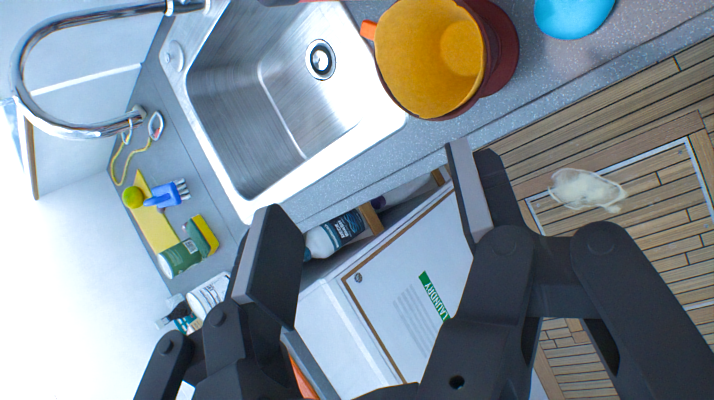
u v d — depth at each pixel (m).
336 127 0.846
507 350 0.062
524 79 0.397
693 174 1.020
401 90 0.395
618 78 0.326
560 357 1.558
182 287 1.295
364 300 1.060
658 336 0.054
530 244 0.077
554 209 1.360
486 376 0.059
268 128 0.915
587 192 1.262
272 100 0.938
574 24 0.300
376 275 1.115
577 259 0.070
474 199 0.094
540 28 0.331
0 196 1.111
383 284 1.120
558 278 0.075
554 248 0.080
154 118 0.945
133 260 1.372
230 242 0.928
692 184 1.031
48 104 0.776
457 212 1.455
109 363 1.196
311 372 0.921
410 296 1.168
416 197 1.575
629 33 0.316
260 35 0.797
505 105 0.421
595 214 1.270
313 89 0.845
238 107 0.883
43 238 1.178
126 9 0.544
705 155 0.979
